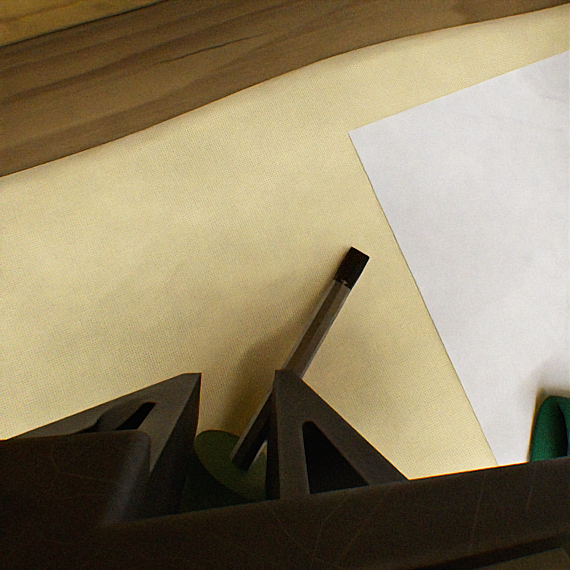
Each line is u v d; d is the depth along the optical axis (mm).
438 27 122
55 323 94
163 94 109
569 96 119
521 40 122
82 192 101
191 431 70
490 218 109
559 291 106
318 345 89
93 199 101
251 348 97
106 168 103
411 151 111
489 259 106
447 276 104
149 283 98
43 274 96
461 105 115
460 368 100
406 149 111
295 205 105
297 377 81
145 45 112
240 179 105
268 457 76
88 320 95
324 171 108
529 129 116
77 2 103
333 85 113
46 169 101
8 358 92
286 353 98
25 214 98
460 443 97
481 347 101
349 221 106
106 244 99
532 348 103
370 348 100
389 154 110
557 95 119
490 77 119
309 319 92
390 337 101
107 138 105
